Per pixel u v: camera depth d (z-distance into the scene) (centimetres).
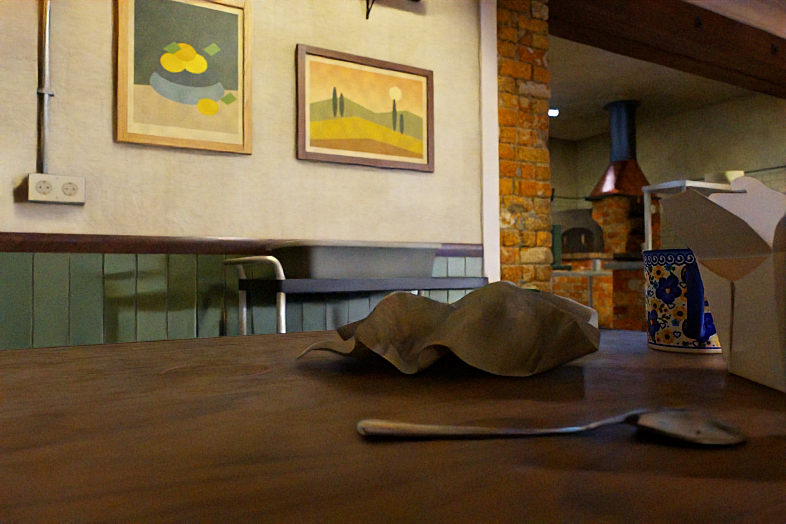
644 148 759.4
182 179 199.6
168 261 195.6
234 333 205.9
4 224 173.7
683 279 51.0
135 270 190.5
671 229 723.3
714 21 359.8
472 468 21.4
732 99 658.3
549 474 20.7
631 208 655.7
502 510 17.6
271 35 217.2
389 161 238.1
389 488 19.5
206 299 201.5
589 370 42.8
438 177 253.2
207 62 203.9
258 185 212.9
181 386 37.8
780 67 397.3
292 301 217.0
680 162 714.1
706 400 32.5
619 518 17.0
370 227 235.7
